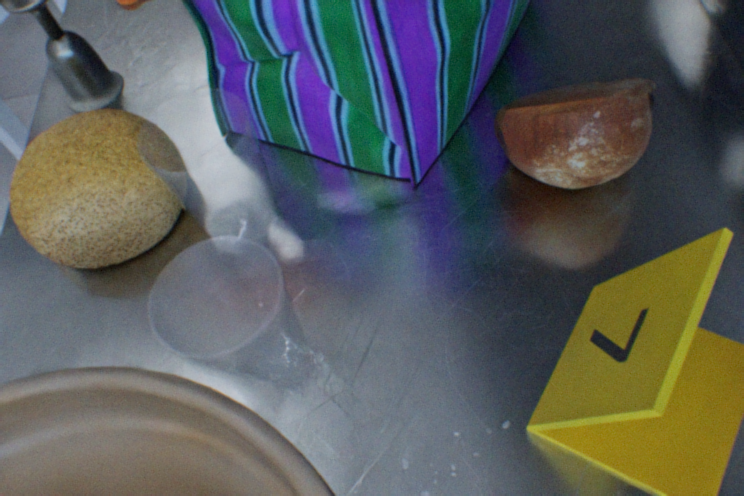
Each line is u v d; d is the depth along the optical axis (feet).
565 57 1.757
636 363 1.017
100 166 1.493
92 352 1.484
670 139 1.559
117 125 1.568
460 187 1.577
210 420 0.940
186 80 1.941
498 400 1.284
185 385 0.939
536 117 1.337
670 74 1.669
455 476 1.219
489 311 1.390
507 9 1.485
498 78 1.753
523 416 1.260
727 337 1.282
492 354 1.337
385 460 1.254
